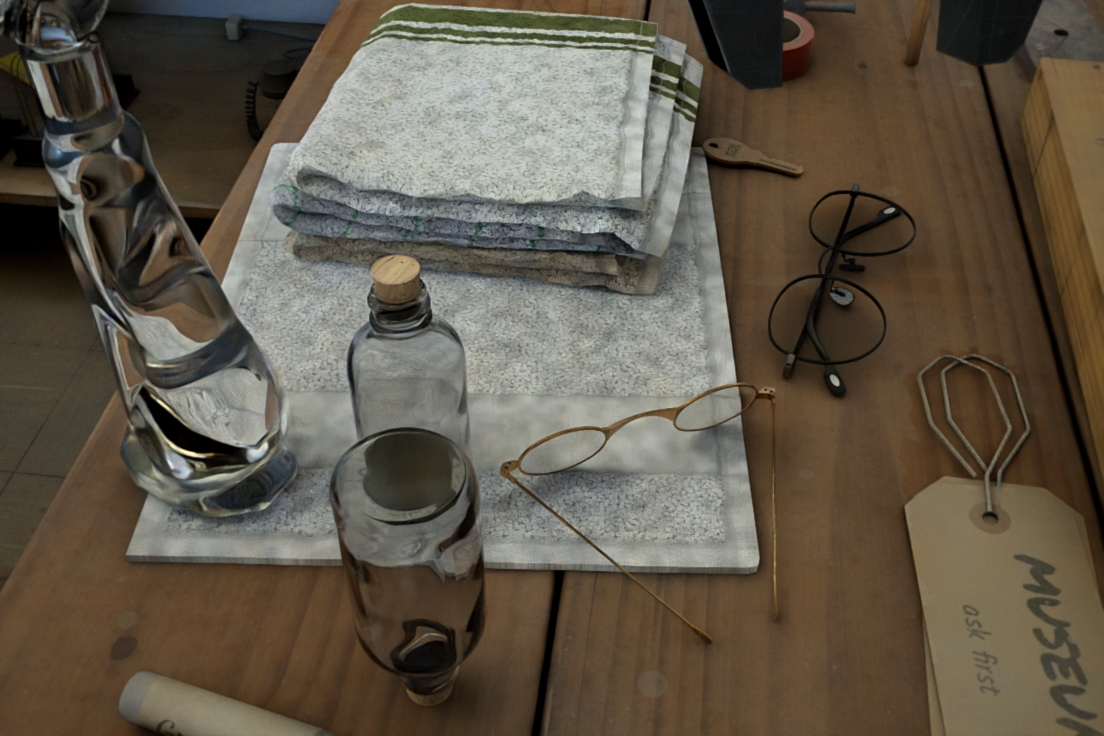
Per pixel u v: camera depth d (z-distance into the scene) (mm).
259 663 390
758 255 548
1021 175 595
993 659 387
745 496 436
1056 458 454
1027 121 614
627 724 373
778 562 419
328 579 415
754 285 532
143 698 364
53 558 422
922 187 588
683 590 410
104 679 386
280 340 501
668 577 414
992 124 631
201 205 1552
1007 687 379
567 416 467
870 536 427
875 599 407
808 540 426
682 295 521
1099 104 571
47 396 1580
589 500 435
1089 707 374
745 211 574
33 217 1879
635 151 521
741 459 450
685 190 581
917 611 403
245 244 551
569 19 620
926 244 554
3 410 1561
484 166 511
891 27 711
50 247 1821
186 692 365
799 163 604
